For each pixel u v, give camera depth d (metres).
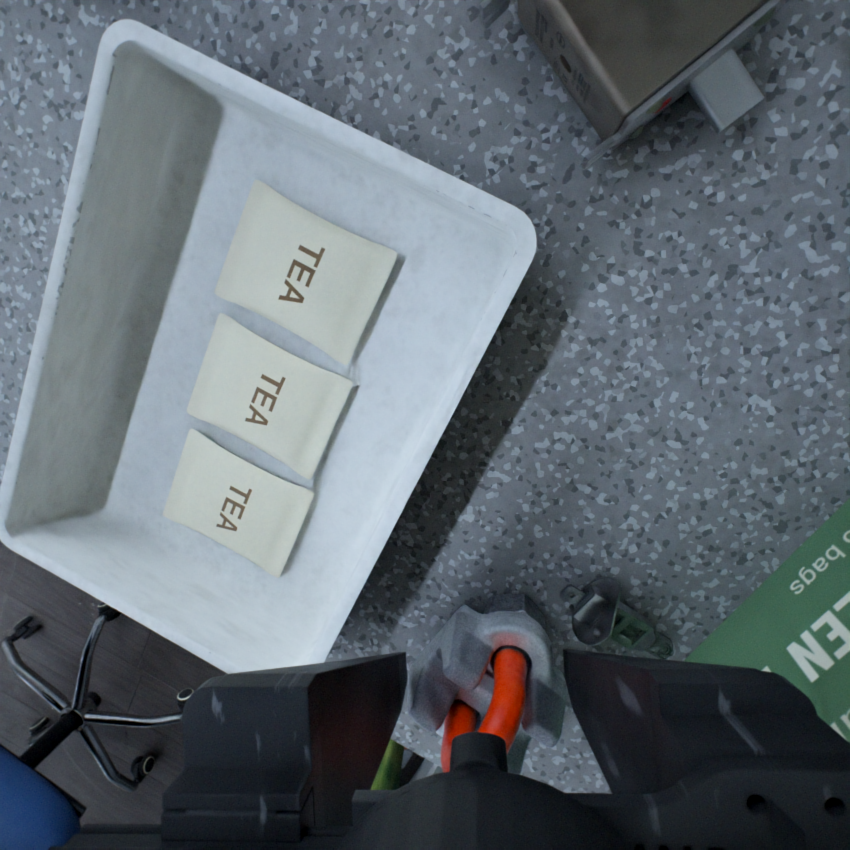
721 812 0.086
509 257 0.159
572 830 0.072
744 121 0.146
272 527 0.196
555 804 0.076
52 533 0.197
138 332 0.193
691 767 0.089
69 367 0.178
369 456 0.188
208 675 1.439
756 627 0.167
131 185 0.164
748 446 0.167
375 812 0.080
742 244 0.153
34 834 1.037
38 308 0.203
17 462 0.179
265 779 0.105
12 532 0.189
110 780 1.440
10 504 0.185
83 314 0.172
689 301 0.160
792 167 0.146
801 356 0.158
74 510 0.211
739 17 0.117
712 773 0.086
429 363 0.175
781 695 0.098
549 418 0.176
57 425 0.186
